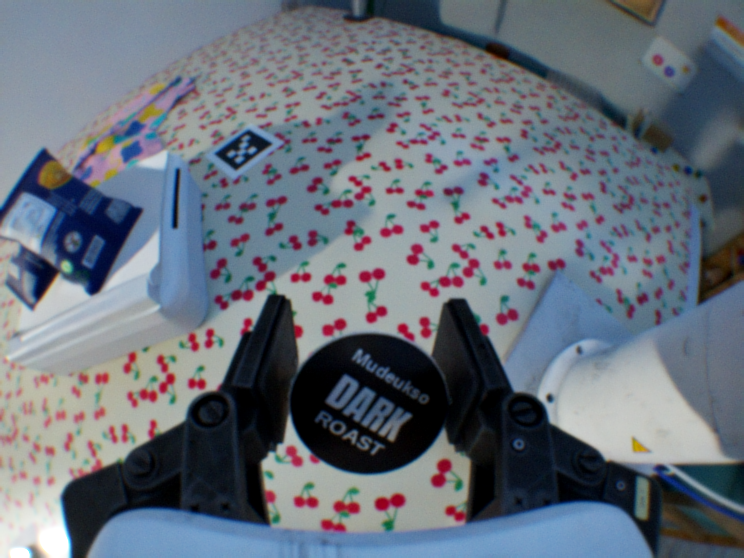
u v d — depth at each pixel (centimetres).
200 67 51.4
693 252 31.3
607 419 14.8
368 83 43.9
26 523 14.2
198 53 55.9
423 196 33.2
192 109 43.1
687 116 81.4
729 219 90.6
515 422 6.1
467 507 6.3
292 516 20.0
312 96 42.4
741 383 5.9
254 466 6.7
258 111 41.1
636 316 26.9
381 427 8.6
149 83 51.2
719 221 97.1
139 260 21.9
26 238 14.8
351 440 8.6
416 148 36.7
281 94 43.1
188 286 23.7
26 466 17.9
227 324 27.0
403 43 52.2
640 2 60.0
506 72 48.0
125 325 20.4
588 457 5.2
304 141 37.4
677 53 64.6
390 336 8.5
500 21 116.9
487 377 6.7
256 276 29.1
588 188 34.8
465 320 8.6
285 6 64.1
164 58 52.4
